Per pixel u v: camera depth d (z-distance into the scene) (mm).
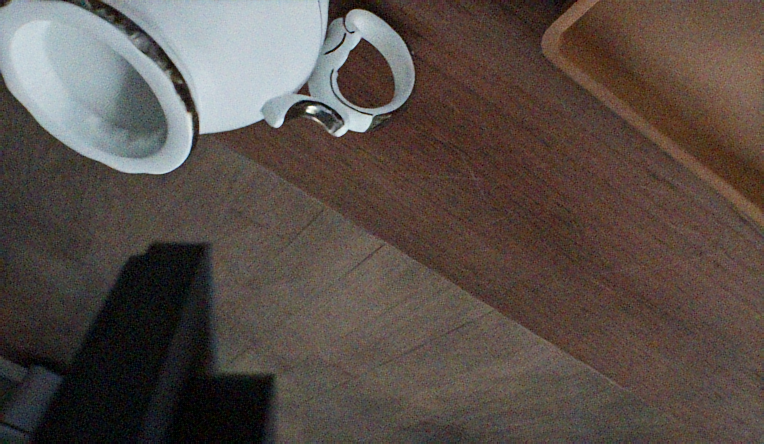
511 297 373
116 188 1813
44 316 2799
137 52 158
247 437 50
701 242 295
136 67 162
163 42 164
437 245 354
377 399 2469
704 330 346
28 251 2315
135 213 1891
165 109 171
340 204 350
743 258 296
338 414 2715
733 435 424
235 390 55
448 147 294
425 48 255
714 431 427
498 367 1997
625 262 321
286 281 1953
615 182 282
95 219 1988
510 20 235
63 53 180
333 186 339
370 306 1927
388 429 2686
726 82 226
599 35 225
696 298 327
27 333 3047
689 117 238
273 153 332
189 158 1606
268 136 323
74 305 2597
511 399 2145
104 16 154
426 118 284
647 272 322
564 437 2259
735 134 241
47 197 1966
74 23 157
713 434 431
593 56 223
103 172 1767
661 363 382
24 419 3160
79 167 1782
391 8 245
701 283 317
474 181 306
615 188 284
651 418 1975
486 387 2128
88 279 2358
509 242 334
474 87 263
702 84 229
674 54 223
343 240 1696
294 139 319
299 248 1787
